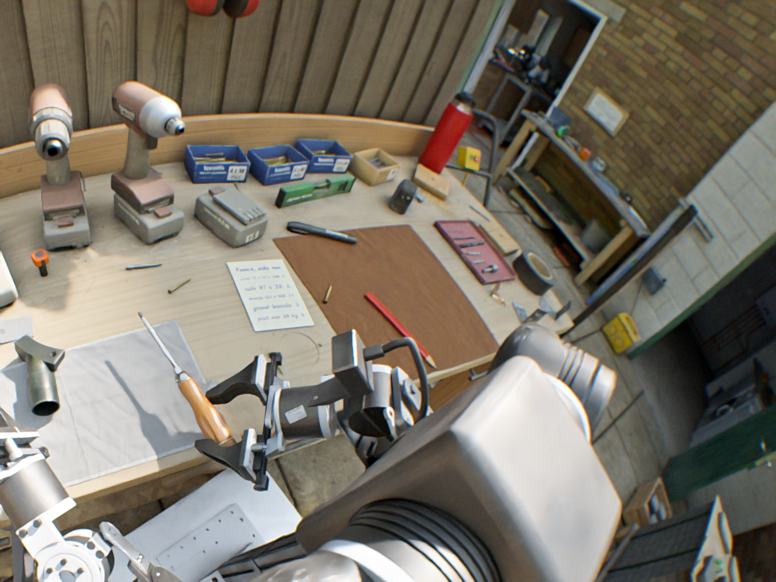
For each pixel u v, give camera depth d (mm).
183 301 608
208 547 869
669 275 1164
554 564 121
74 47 497
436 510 165
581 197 1846
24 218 680
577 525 126
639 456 1485
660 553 842
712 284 801
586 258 1805
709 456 979
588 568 119
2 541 563
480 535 146
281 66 600
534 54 1699
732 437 803
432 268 666
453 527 155
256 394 467
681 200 798
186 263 638
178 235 663
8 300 589
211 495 920
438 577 144
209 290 618
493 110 2727
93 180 723
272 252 655
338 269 646
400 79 633
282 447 404
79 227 606
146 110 445
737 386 1147
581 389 184
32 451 353
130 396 547
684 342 2044
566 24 1470
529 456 138
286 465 1447
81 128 657
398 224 712
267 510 909
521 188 2423
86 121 646
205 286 621
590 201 1773
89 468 511
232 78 615
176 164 749
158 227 617
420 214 735
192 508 909
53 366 529
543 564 123
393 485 184
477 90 2477
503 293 662
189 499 917
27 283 620
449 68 586
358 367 300
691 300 1031
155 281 622
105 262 637
